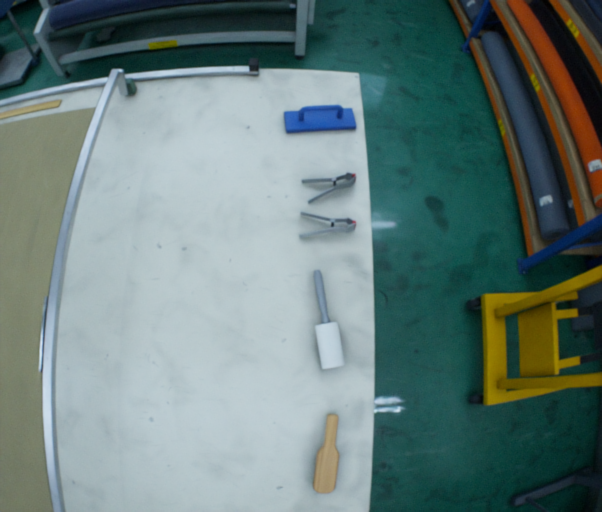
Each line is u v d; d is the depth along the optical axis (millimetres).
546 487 1361
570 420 1546
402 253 1838
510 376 1643
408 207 1921
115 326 844
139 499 698
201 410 793
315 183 990
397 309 1746
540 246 1713
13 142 1013
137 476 720
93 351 819
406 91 2191
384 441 1537
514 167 1903
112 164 990
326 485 706
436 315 1742
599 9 1109
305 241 937
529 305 1288
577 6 1112
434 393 1616
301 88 1098
